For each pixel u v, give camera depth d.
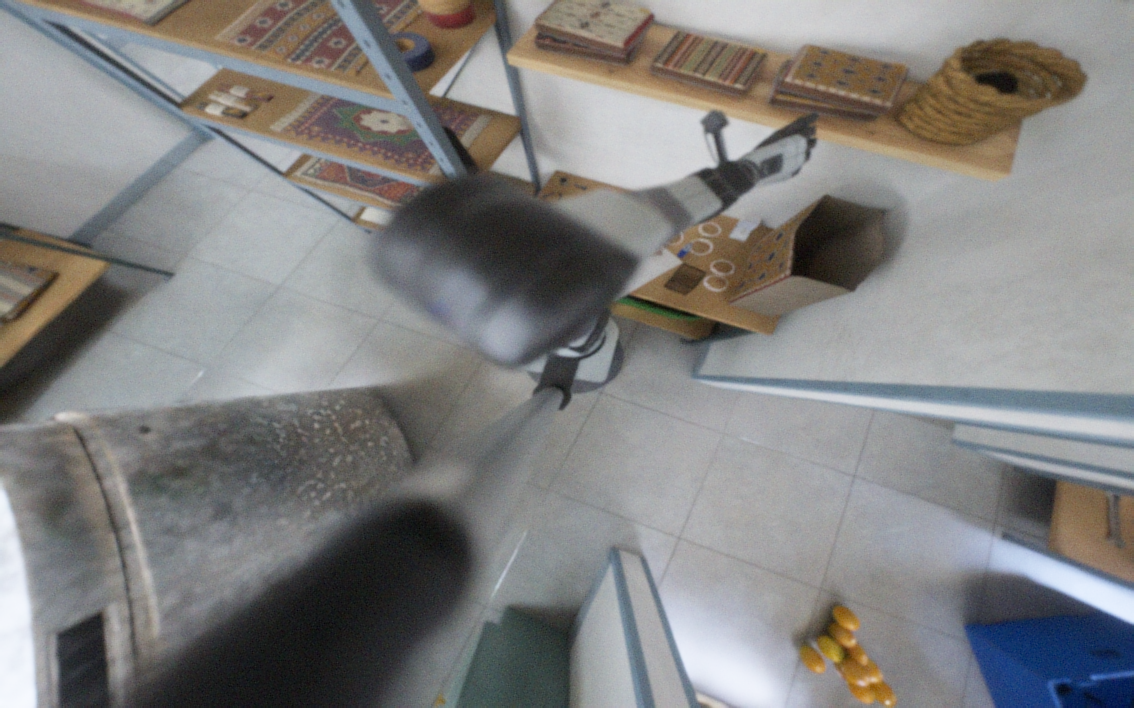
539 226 0.119
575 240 0.124
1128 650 1.060
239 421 0.813
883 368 0.574
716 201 0.348
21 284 1.340
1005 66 0.443
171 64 2.021
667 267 0.957
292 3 0.590
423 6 0.544
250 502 0.713
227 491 0.687
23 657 0.420
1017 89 0.451
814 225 0.818
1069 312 0.382
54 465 0.531
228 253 1.646
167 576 0.542
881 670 1.168
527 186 1.179
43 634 0.433
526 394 1.446
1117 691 1.149
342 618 0.056
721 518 1.306
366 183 1.176
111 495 0.556
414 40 0.531
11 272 1.356
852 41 0.490
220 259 1.636
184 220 1.701
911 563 1.262
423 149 0.831
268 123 0.863
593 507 1.318
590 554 1.271
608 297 0.132
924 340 0.531
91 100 1.459
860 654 1.126
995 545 1.280
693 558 1.267
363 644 0.055
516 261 0.112
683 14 0.526
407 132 0.846
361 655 0.053
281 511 0.760
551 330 0.112
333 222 1.698
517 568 1.257
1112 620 1.176
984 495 1.330
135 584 0.519
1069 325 0.376
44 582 0.454
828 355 0.720
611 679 0.825
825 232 0.832
